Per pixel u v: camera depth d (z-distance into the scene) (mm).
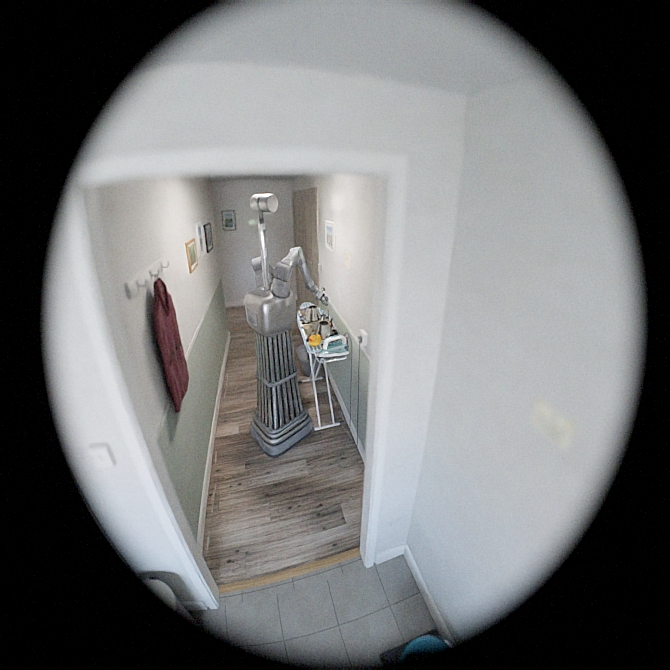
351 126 800
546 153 635
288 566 1628
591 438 582
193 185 2637
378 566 1639
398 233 946
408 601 1446
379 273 1044
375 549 1603
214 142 703
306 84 724
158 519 1039
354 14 466
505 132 749
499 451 897
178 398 1563
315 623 1343
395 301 1033
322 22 494
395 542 1648
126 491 950
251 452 2458
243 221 5351
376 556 1633
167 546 1103
